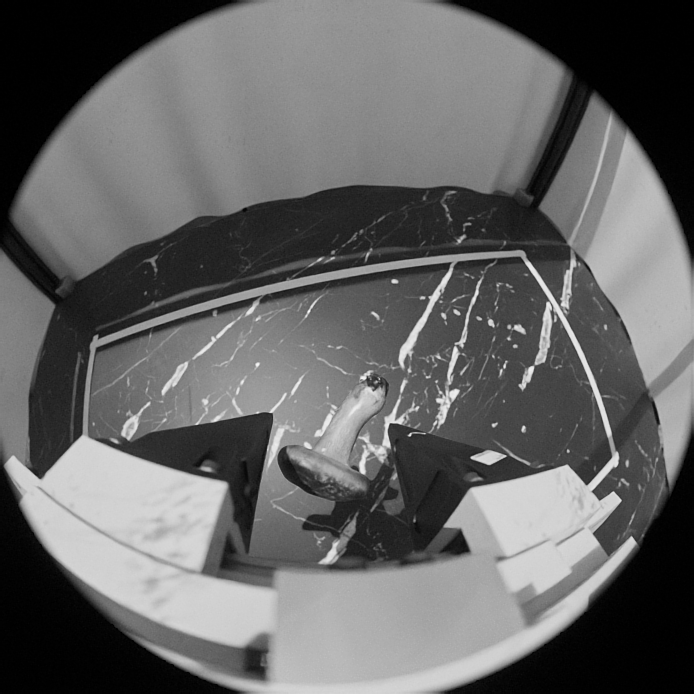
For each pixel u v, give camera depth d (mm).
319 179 411
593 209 313
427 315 310
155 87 155
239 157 323
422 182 442
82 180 207
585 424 239
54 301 315
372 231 379
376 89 262
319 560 187
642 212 191
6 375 170
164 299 319
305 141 327
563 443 231
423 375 275
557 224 448
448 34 148
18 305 206
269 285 327
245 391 263
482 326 305
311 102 268
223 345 287
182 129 236
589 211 326
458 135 352
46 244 237
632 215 222
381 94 270
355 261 347
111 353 278
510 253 376
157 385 261
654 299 228
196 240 375
